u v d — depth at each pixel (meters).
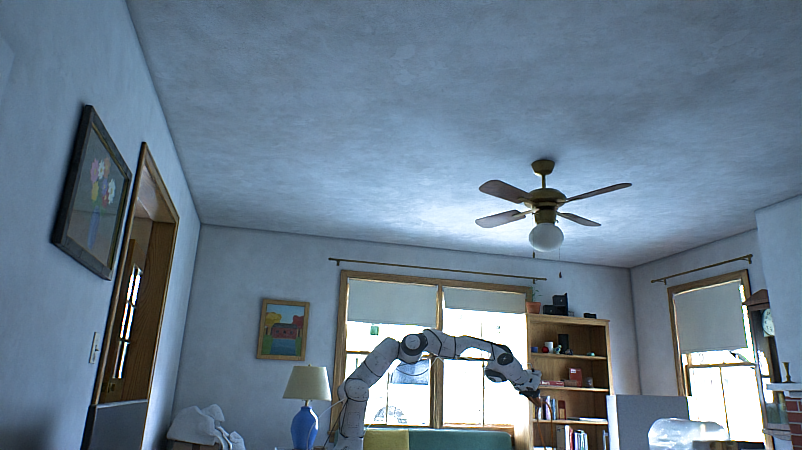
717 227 4.271
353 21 2.065
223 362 4.489
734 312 4.350
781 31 2.021
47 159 1.490
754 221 4.097
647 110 2.606
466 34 2.112
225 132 3.017
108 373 3.450
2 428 1.401
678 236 4.542
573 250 5.103
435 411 4.798
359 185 3.712
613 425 4.273
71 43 1.564
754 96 2.450
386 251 5.097
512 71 2.339
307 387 3.765
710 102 2.514
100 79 1.837
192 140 3.133
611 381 4.908
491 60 2.269
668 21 1.993
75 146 1.660
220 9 2.030
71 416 1.926
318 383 3.809
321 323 4.769
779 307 3.611
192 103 2.720
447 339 2.484
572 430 4.986
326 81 2.475
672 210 3.938
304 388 3.760
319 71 2.400
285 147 3.173
